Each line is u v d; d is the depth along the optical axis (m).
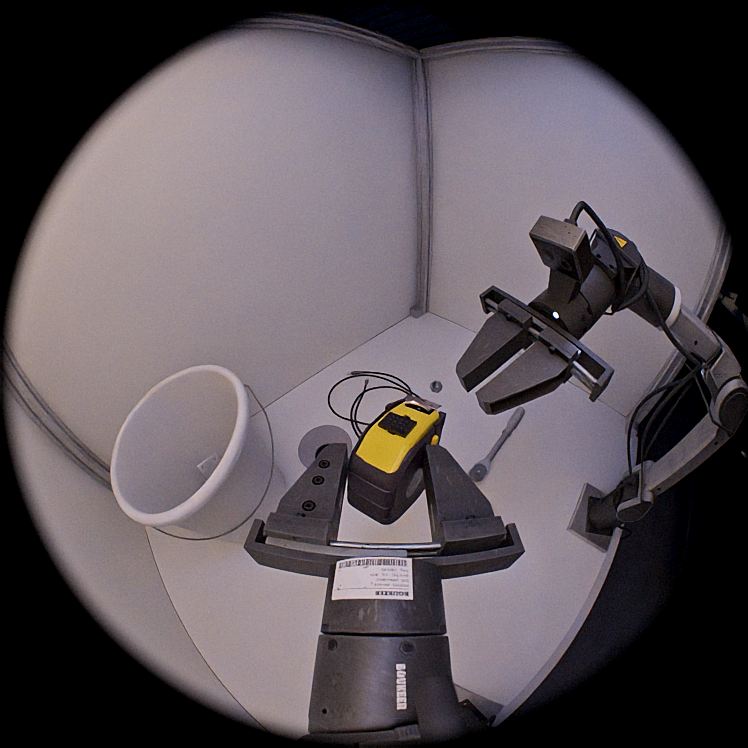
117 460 0.231
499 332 0.199
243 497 0.301
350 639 0.053
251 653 0.202
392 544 0.111
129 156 0.144
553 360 0.160
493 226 0.600
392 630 0.056
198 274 0.378
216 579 0.314
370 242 0.656
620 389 0.515
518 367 0.173
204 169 0.271
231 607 0.274
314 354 0.715
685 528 0.480
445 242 0.753
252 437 0.346
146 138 0.146
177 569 0.305
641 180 0.206
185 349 0.424
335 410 0.648
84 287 0.196
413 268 0.849
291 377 0.690
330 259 0.594
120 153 0.126
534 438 0.536
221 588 0.301
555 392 0.636
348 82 0.308
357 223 0.591
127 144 0.125
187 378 0.379
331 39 0.186
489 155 0.463
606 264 0.147
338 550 0.103
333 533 0.120
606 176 0.276
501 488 0.458
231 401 0.409
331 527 0.116
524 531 0.378
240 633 0.233
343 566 0.087
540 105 0.261
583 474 0.437
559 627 0.198
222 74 0.146
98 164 0.103
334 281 0.640
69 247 0.137
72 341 0.205
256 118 0.266
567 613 0.215
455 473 0.152
